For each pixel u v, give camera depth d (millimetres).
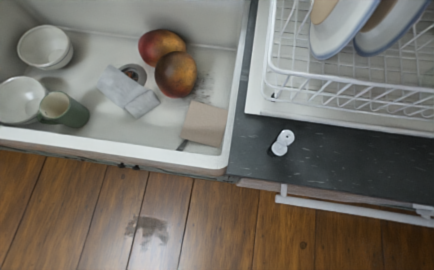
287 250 1190
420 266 1169
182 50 662
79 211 1253
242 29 531
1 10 646
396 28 317
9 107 667
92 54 750
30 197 1280
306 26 480
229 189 1281
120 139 667
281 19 454
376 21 338
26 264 1185
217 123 670
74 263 1182
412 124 417
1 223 1241
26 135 461
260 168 406
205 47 754
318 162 408
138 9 646
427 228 1218
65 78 725
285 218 1235
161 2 610
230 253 1189
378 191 393
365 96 431
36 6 703
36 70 734
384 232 1213
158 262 1179
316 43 385
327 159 409
